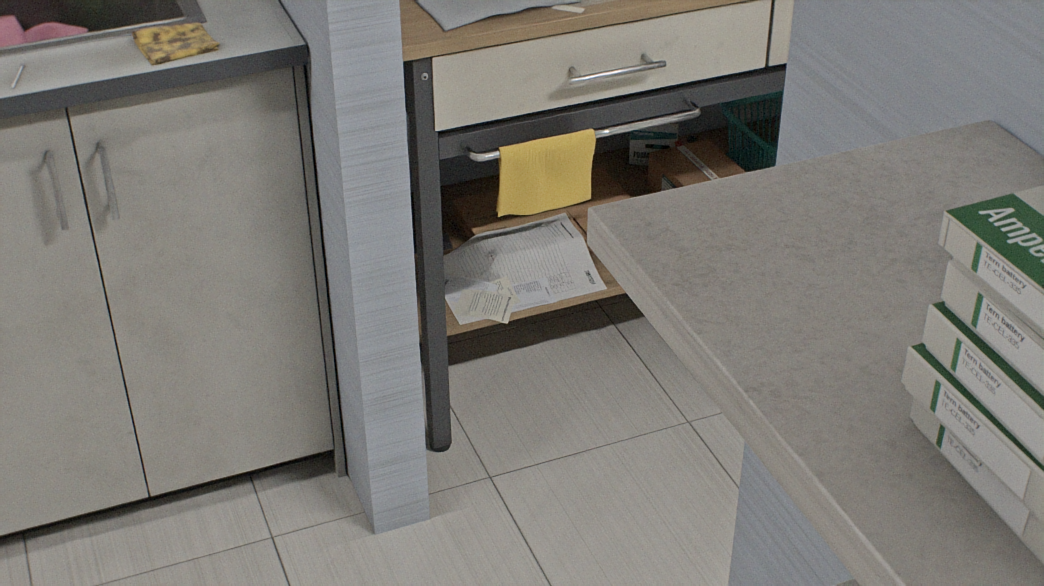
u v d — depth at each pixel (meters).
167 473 2.373
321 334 2.352
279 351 2.325
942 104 0.657
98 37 2.031
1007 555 0.405
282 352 2.328
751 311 0.504
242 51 1.993
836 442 0.446
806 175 0.582
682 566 2.349
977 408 0.408
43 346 2.149
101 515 2.452
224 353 2.285
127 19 2.385
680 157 2.869
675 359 2.809
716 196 0.568
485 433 2.628
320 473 2.539
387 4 1.884
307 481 2.522
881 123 0.707
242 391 2.340
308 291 2.282
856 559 0.417
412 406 2.287
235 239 2.177
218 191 2.121
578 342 2.856
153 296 2.176
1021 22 0.592
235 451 2.403
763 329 0.495
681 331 0.502
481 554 2.373
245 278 2.223
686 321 0.499
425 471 2.376
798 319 0.500
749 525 0.963
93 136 1.996
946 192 0.570
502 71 2.190
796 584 0.915
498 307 2.595
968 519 0.417
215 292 2.215
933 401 0.426
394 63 1.936
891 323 0.497
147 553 2.377
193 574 2.337
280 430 2.416
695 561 2.358
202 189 2.109
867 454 0.441
